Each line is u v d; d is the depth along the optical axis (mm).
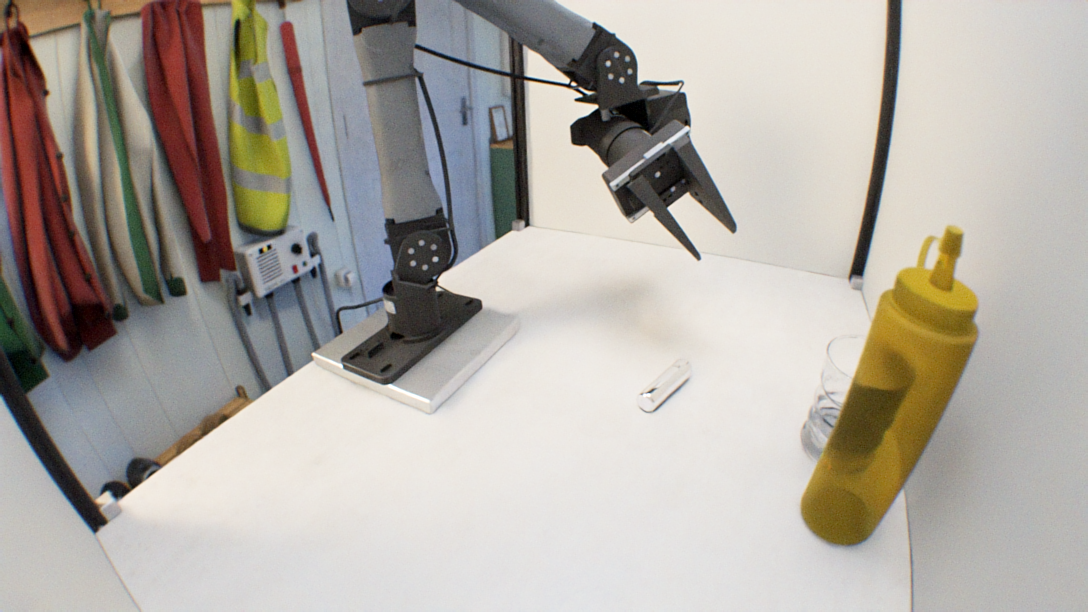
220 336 1276
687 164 434
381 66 387
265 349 1450
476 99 2356
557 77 777
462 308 582
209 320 1232
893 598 231
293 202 1467
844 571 263
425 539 320
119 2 728
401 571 294
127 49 813
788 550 289
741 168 701
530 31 426
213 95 1099
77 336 806
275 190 1261
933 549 227
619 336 565
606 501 349
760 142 669
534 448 405
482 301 656
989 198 250
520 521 335
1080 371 123
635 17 671
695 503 340
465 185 2448
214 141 1056
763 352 519
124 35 790
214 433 411
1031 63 169
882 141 559
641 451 396
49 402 757
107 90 708
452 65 2150
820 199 658
